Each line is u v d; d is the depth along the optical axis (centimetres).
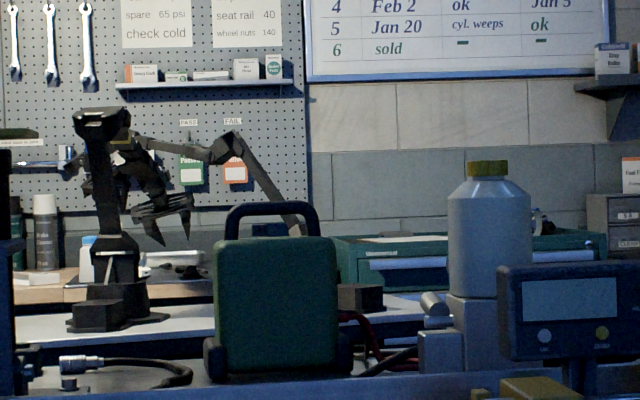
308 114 367.8
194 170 358.2
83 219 361.1
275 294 172.0
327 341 173.3
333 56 366.7
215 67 362.0
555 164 376.4
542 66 373.8
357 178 369.8
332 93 368.5
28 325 262.6
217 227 365.5
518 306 126.2
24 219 359.2
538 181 375.9
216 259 172.0
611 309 127.0
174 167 361.2
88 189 288.3
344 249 325.4
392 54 368.6
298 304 172.6
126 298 258.4
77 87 357.7
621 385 141.5
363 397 138.2
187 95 361.2
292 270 172.4
